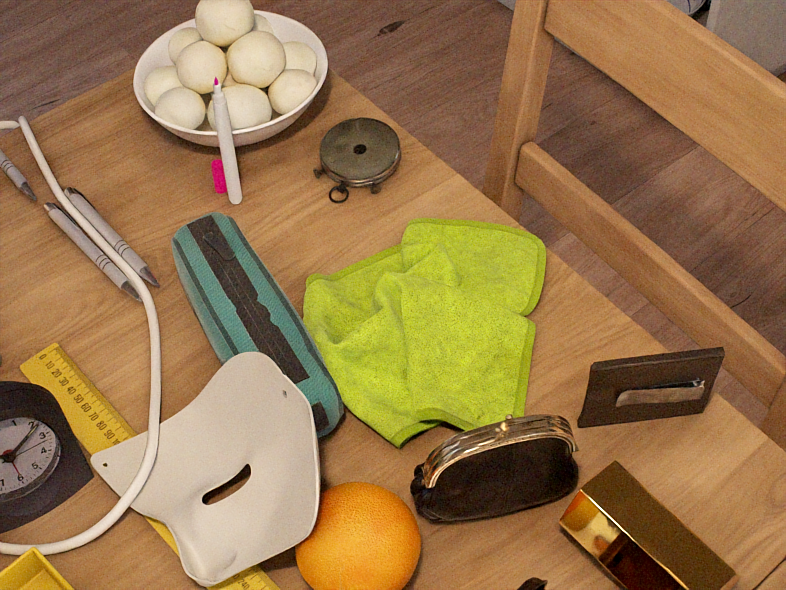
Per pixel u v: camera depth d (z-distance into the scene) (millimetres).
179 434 739
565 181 1011
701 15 2133
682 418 752
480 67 2148
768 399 899
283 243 860
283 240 862
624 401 724
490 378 772
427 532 702
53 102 2110
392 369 766
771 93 765
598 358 786
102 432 748
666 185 1938
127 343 801
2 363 790
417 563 688
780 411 881
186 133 874
